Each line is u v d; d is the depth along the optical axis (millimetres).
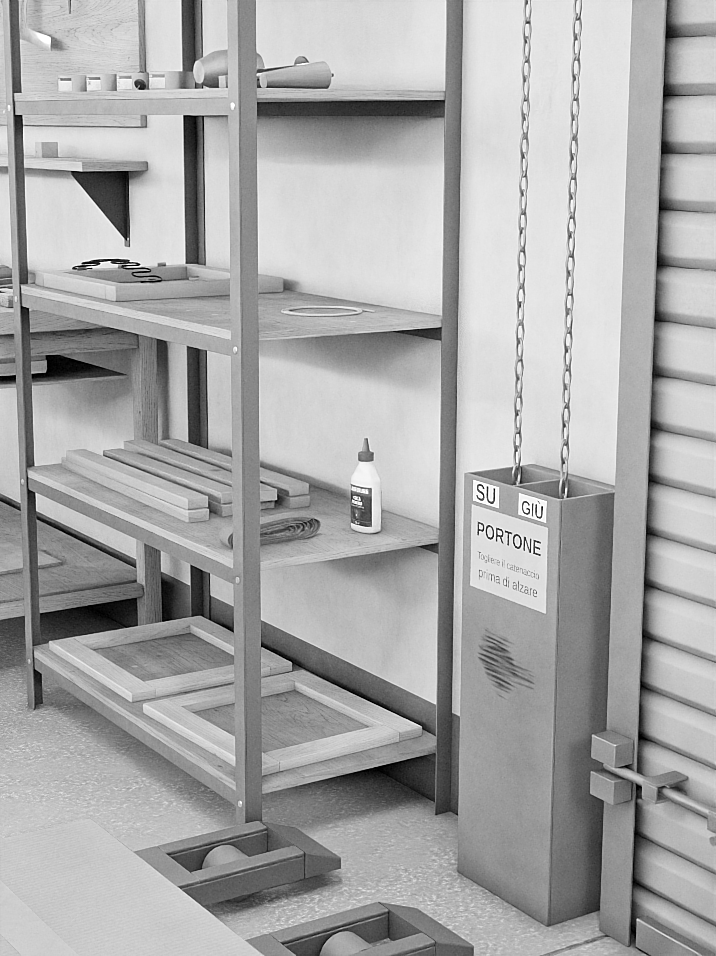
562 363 2868
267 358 3697
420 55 3112
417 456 3257
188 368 3943
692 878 2652
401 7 3146
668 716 2655
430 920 2712
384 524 3244
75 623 4503
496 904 2903
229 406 3864
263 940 2592
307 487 3396
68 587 4103
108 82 3382
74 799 3342
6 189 4833
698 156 2491
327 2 3351
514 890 2887
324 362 3503
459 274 3084
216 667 3702
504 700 2854
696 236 2493
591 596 2749
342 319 3064
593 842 2847
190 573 4040
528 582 2764
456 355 3113
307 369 3562
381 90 2935
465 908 2888
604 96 2712
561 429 2750
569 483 2840
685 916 2687
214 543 3094
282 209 3578
